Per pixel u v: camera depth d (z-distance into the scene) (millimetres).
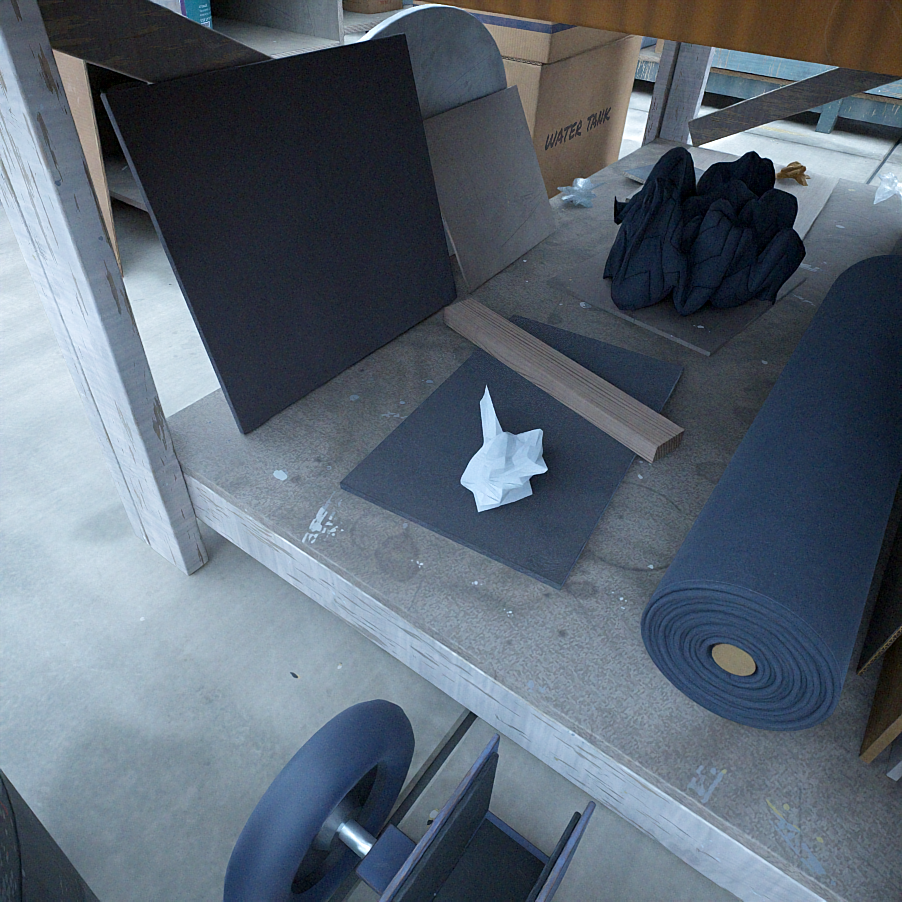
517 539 773
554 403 973
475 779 560
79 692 837
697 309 1160
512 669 660
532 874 634
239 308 868
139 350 750
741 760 600
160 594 951
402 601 717
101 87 1763
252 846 532
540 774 780
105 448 901
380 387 1008
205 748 790
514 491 810
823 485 633
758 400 1017
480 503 798
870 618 721
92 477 1124
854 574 581
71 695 833
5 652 874
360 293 1030
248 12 1836
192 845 712
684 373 1065
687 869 711
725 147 2631
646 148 1937
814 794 580
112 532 1035
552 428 929
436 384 1019
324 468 869
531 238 1389
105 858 700
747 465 691
